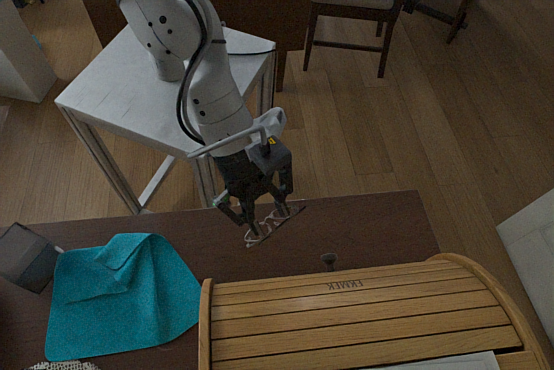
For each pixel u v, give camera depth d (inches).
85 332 23.32
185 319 23.87
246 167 19.97
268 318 18.32
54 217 63.68
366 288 19.90
